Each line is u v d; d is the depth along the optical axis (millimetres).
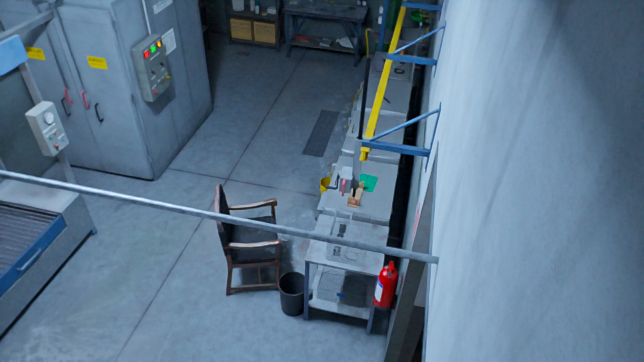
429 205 2560
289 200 5387
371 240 3794
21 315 4088
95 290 4322
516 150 783
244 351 3911
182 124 5970
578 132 524
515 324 625
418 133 5088
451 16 3073
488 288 805
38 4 4273
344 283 4237
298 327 4108
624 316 363
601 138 462
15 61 3471
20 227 4122
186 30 5638
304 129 6543
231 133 6394
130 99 4779
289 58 8280
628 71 430
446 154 1865
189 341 3961
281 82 7580
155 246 4766
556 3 702
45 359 3786
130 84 4721
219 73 7735
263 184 5588
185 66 5768
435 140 2552
